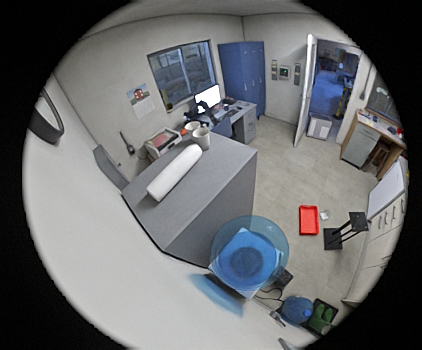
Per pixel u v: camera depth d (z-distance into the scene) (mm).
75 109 1000
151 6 700
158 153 1608
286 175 2195
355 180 1835
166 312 166
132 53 1151
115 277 151
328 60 6625
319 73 6460
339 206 1661
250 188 951
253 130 2702
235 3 1035
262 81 2623
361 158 1768
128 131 1654
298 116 2788
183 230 553
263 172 2311
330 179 1974
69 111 696
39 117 141
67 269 83
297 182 2075
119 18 678
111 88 1213
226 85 2488
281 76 2301
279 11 1310
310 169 2176
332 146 2414
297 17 1274
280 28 1616
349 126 2016
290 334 440
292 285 1221
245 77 2178
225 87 2540
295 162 2325
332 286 1054
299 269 1319
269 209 1901
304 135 2735
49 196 129
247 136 2622
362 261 1056
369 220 1367
